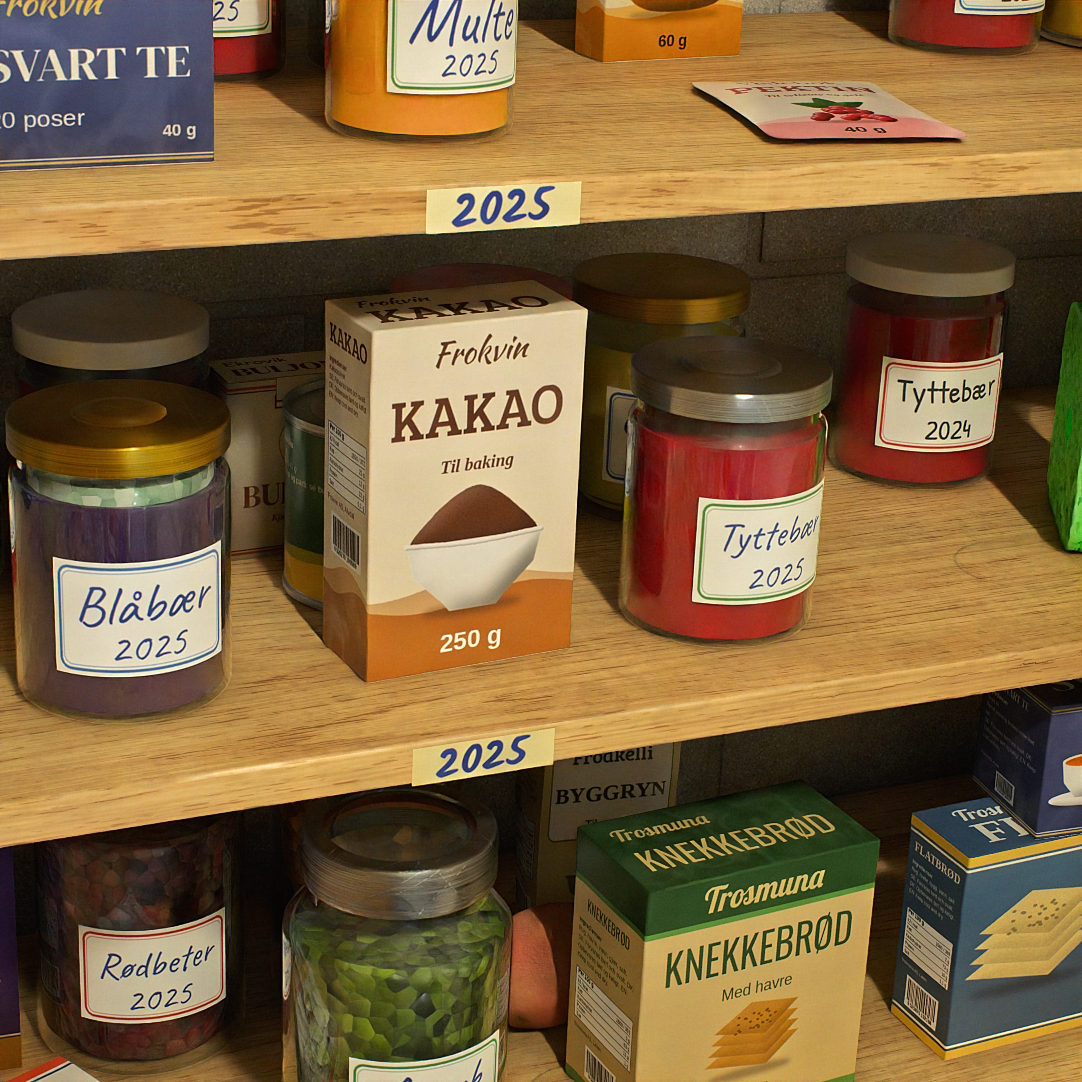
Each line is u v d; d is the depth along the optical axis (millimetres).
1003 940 1178
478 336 947
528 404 969
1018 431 1323
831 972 1134
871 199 927
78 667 924
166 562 914
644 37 1095
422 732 941
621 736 970
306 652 1008
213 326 1191
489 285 993
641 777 1239
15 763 902
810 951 1122
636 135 946
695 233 1281
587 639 1033
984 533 1173
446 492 965
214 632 943
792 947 1116
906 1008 1216
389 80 896
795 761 1437
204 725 939
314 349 1220
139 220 813
